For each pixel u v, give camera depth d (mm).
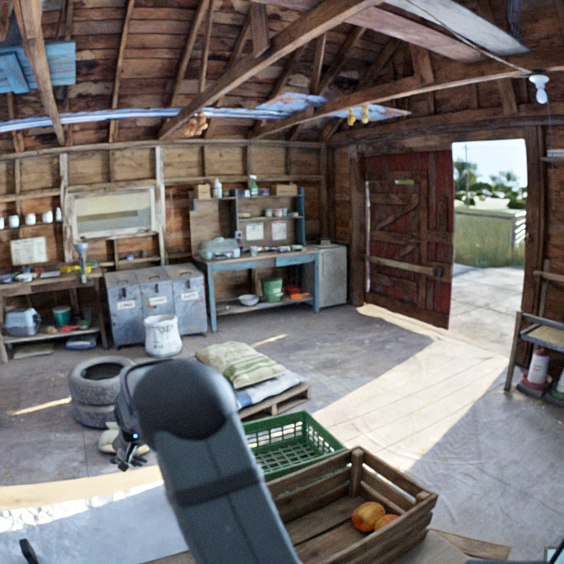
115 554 715
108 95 3746
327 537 802
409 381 3245
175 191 4899
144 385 321
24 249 4013
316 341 4325
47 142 3976
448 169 3982
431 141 3973
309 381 3380
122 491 964
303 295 5333
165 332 3927
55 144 4046
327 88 4709
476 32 1553
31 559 592
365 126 4958
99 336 4548
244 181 5221
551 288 2977
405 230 4732
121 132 4350
